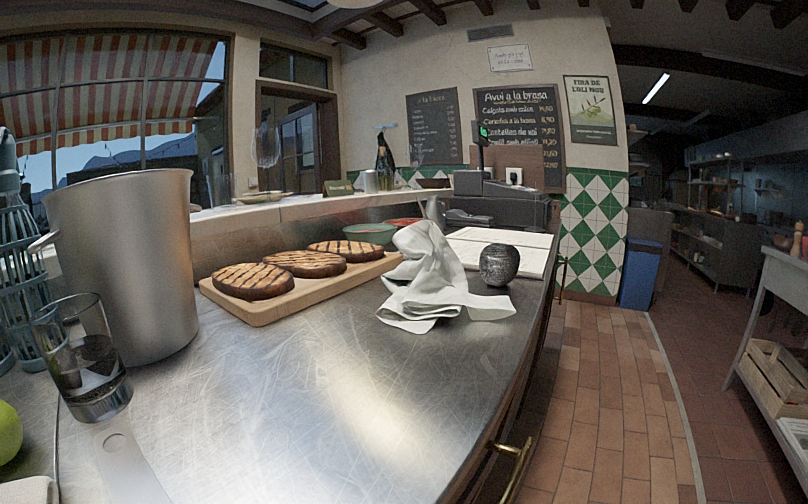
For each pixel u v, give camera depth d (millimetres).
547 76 1862
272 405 208
